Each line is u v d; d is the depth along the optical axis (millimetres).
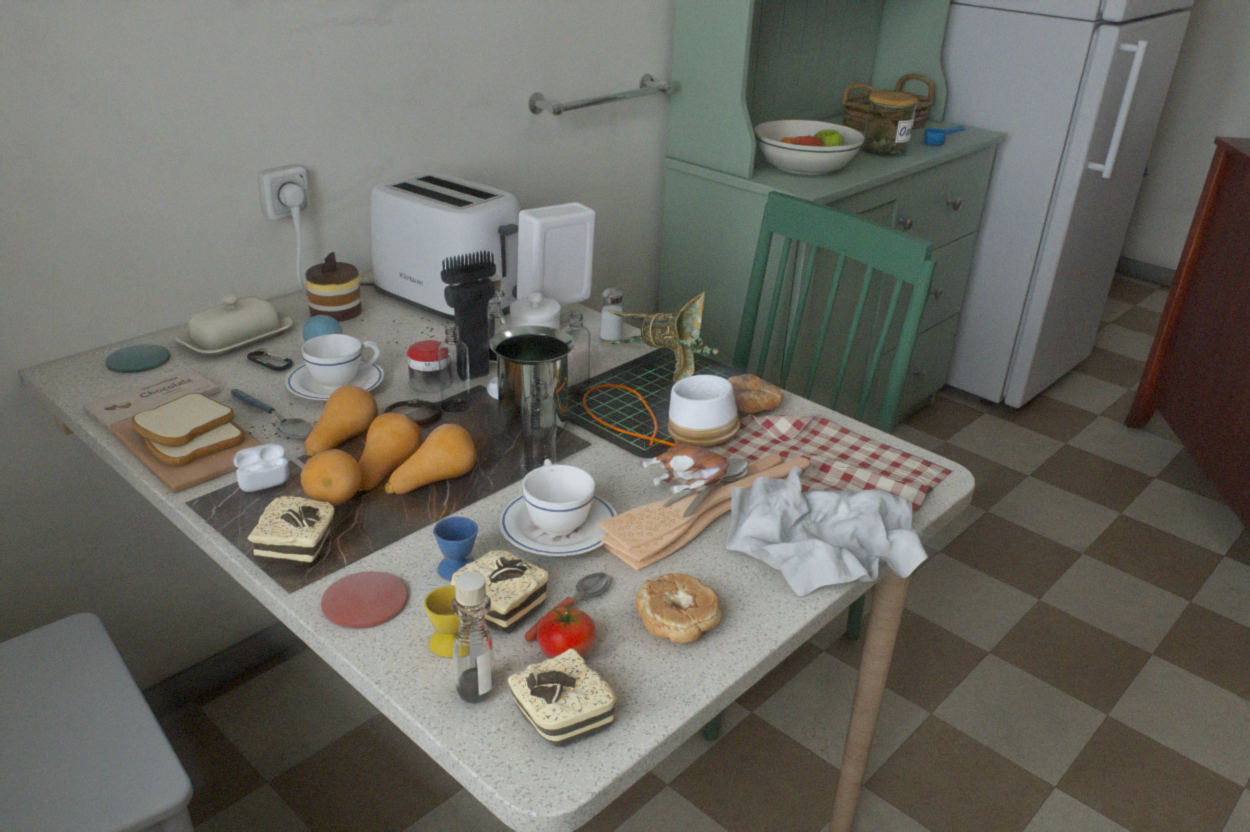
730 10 2117
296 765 1822
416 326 1686
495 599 1025
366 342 1474
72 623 1460
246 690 1977
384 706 968
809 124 2410
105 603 1752
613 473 1313
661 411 1456
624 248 2410
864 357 2619
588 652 996
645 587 1069
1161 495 2715
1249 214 2488
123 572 1756
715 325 2445
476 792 890
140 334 1622
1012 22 2662
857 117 2661
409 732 947
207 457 1289
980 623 2231
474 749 906
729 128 2221
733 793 1804
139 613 1809
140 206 1548
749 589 1117
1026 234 2827
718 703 984
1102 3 2511
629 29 2160
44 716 1306
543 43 2003
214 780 1787
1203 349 2660
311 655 2068
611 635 1044
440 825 1723
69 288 1516
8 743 1266
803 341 2337
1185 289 2780
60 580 1676
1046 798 1821
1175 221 3985
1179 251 4012
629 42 2174
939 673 2089
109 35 1429
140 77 1480
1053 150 2700
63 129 1430
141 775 1231
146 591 1803
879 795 1812
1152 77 2804
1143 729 1974
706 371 1573
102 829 1163
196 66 1532
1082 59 2575
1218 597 2342
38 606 1665
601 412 1447
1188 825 1780
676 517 1182
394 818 1732
